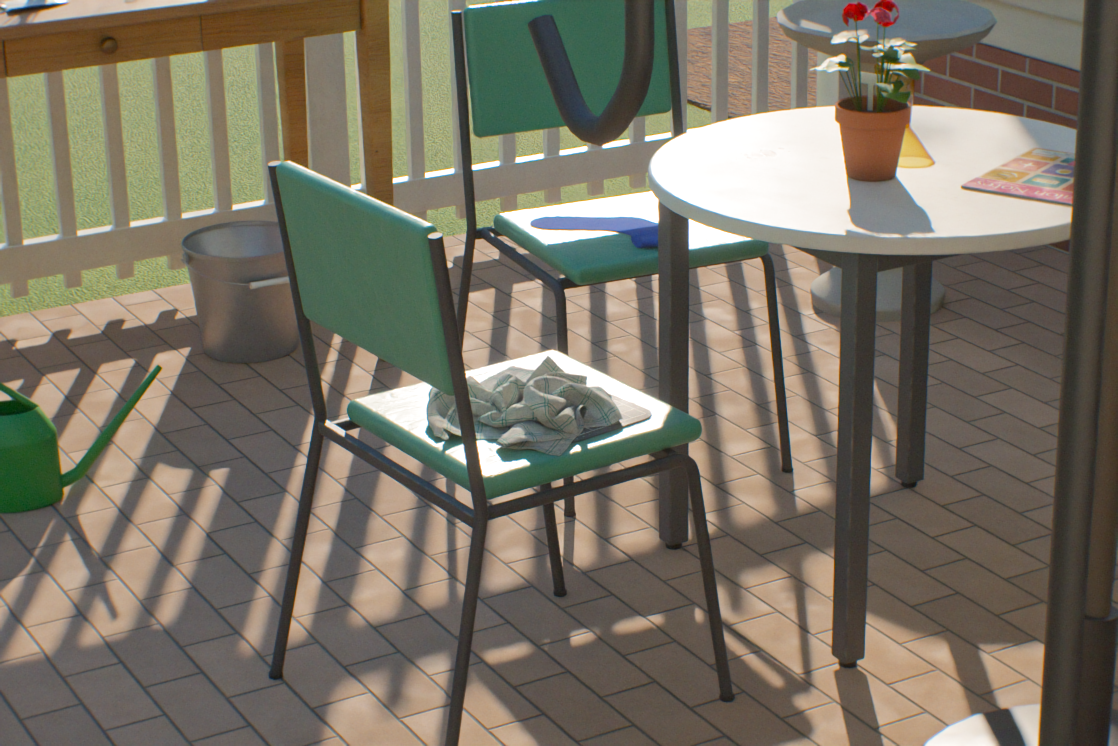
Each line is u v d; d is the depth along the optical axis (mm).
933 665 3661
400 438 3396
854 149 3641
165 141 5331
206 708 3571
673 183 3667
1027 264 5561
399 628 3815
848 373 3481
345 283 3280
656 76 4532
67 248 5283
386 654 3730
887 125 3604
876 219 3465
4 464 4244
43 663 3720
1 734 3505
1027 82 5644
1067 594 728
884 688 3594
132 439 4612
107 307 5380
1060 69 5529
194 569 4041
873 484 4338
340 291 3304
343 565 4046
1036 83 5615
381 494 4334
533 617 3845
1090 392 704
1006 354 4981
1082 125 677
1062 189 3582
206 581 3995
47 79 5148
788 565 4015
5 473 4250
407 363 3202
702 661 3688
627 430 3382
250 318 4963
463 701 3239
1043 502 4246
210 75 5337
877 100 3628
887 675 3633
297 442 4582
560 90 955
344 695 3603
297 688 3627
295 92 5195
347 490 4355
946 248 3381
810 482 4352
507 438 3318
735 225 3486
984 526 4152
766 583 3950
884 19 3555
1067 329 701
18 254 5228
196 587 3973
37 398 4835
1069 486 716
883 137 3618
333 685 3635
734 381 4857
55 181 5238
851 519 3555
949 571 3981
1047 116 5603
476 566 3197
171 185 5371
